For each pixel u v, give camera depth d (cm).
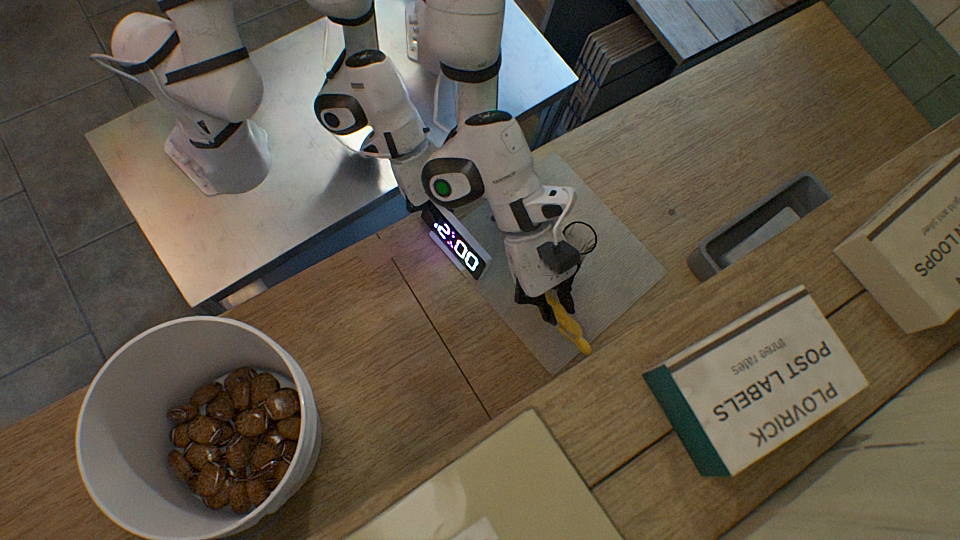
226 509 114.4
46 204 214.3
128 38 97.9
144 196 129.5
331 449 120.6
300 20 250.1
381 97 109.1
